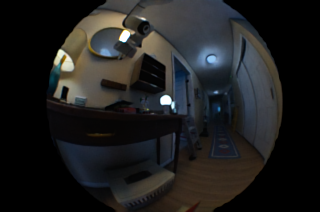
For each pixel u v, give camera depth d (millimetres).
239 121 1358
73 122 65
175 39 1073
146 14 412
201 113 2486
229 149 730
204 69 2067
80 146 141
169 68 1020
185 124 1051
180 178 444
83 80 222
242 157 316
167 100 398
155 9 318
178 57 1388
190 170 565
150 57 526
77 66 148
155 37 829
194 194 161
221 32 505
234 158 424
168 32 891
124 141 195
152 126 301
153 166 433
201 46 1135
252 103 622
